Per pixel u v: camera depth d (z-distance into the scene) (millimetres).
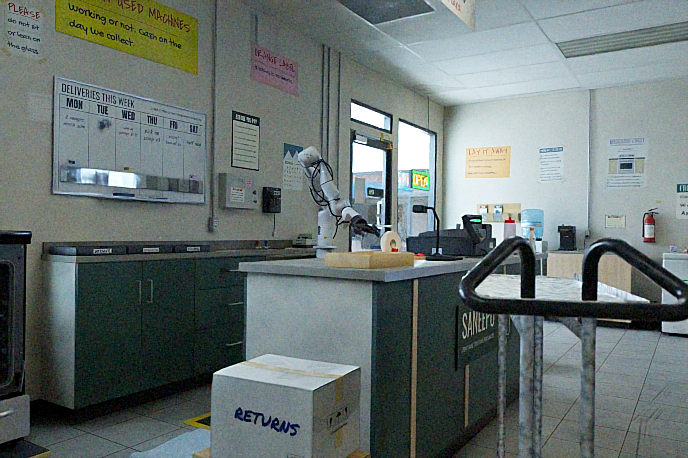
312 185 2843
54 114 3067
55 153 3074
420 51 5454
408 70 6100
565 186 6935
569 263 6454
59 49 3104
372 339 1900
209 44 4057
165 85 3726
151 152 3623
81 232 3231
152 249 3299
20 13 2921
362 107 5975
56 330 2955
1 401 2205
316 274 2006
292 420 1525
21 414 2270
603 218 6696
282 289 2116
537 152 7122
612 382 3923
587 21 4627
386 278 1850
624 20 4593
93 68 3280
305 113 5065
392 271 1886
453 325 2499
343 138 5617
